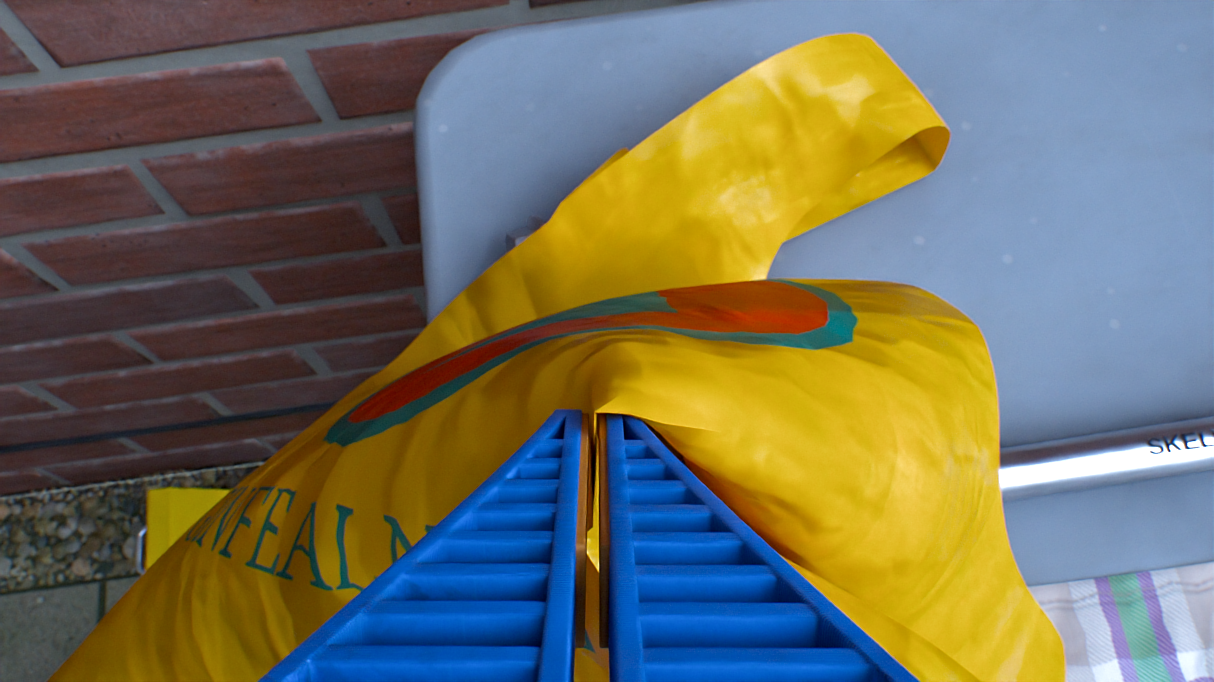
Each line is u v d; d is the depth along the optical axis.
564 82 0.416
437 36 0.514
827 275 0.382
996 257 0.382
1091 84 0.407
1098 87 0.406
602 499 0.122
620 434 0.146
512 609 0.093
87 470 1.086
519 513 0.117
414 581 0.100
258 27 0.490
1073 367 0.366
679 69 0.417
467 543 0.108
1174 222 0.385
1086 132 0.399
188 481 1.131
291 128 0.572
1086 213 0.387
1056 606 0.337
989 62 0.412
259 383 0.914
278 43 0.505
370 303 0.792
